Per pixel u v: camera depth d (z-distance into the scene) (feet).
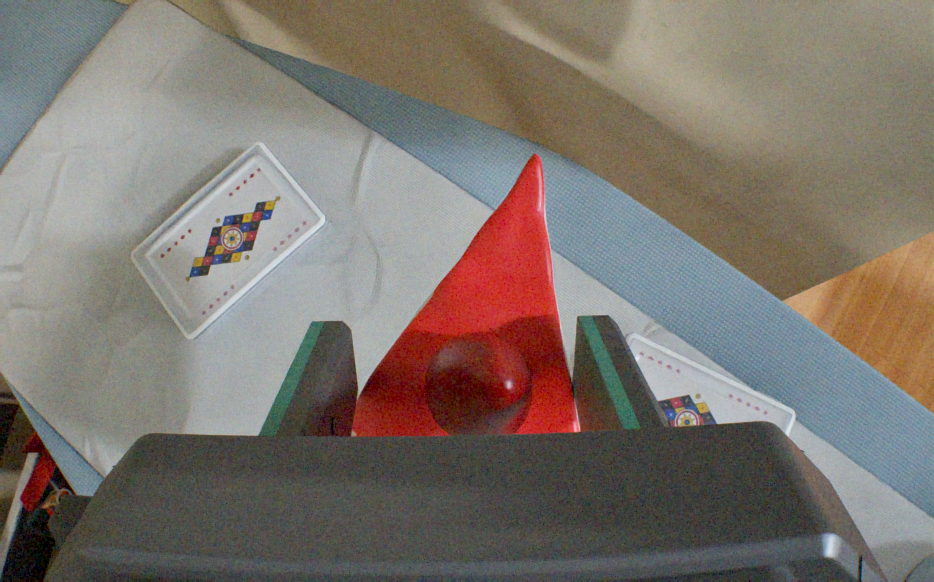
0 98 1.364
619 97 1.523
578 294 1.206
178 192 1.279
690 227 1.879
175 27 1.363
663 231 1.232
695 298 1.204
